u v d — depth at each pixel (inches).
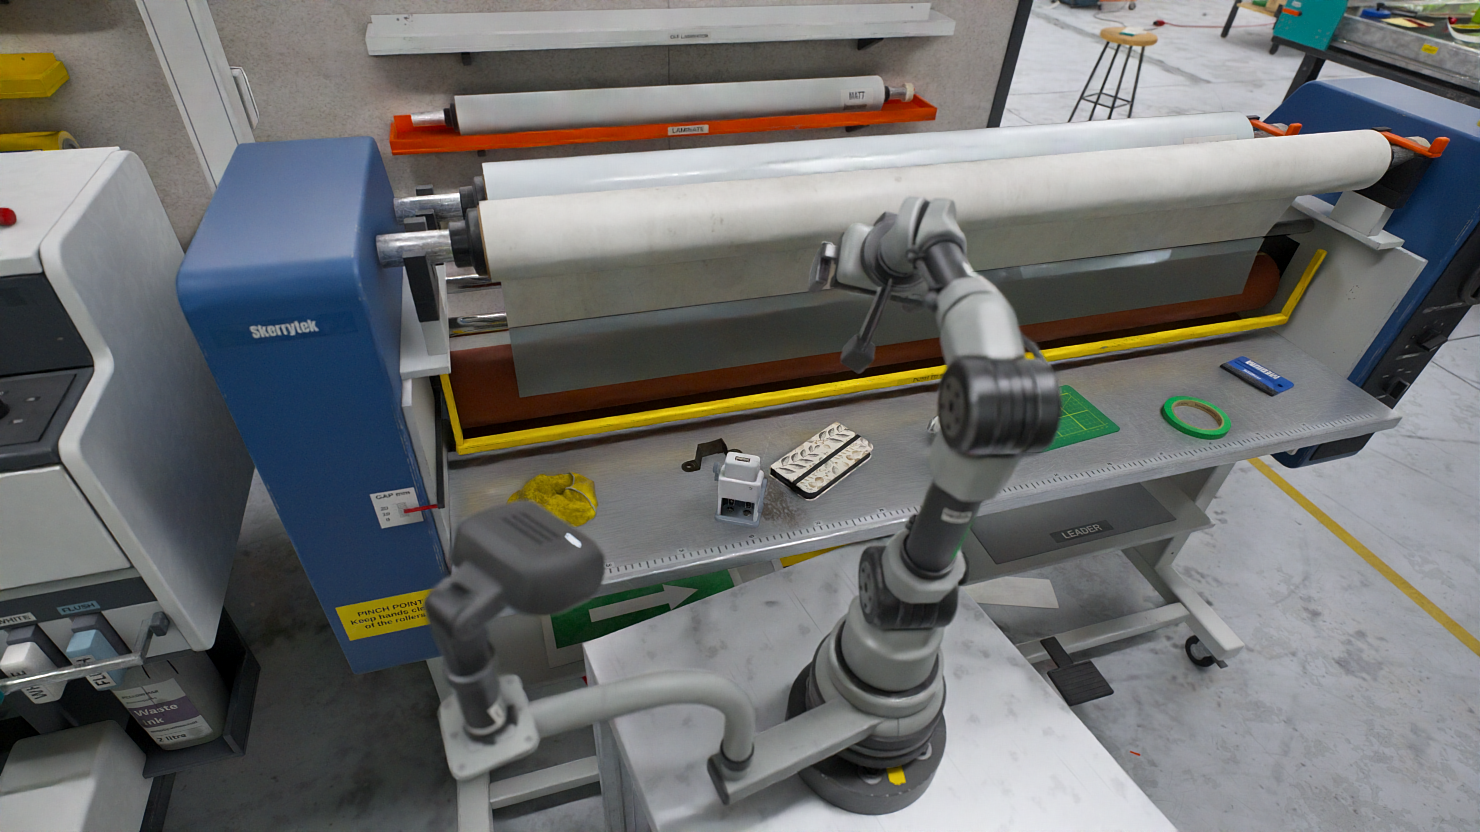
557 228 35.07
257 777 65.84
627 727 35.06
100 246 35.80
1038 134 51.47
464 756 20.84
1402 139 49.69
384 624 42.39
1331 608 84.68
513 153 96.69
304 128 88.19
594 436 48.16
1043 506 72.88
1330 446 60.71
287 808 64.01
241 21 80.32
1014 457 20.39
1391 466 103.54
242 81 46.19
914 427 50.17
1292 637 81.50
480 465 45.74
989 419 19.19
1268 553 90.53
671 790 32.97
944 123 111.73
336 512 36.67
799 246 39.52
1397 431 109.47
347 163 37.14
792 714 33.97
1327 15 157.77
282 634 76.63
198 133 44.48
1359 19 154.95
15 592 34.97
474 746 21.03
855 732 29.35
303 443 33.80
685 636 38.90
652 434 48.54
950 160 49.51
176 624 38.63
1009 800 33.25
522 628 60.28
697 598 62.93
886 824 32.27
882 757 31.03
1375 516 96.05
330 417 33.38
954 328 20.99
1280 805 67.71
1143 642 80.22
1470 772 70.80
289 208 33.21
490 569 18.55
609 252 36.20
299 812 63.81
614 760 44.21
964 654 38.78
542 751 68.63
